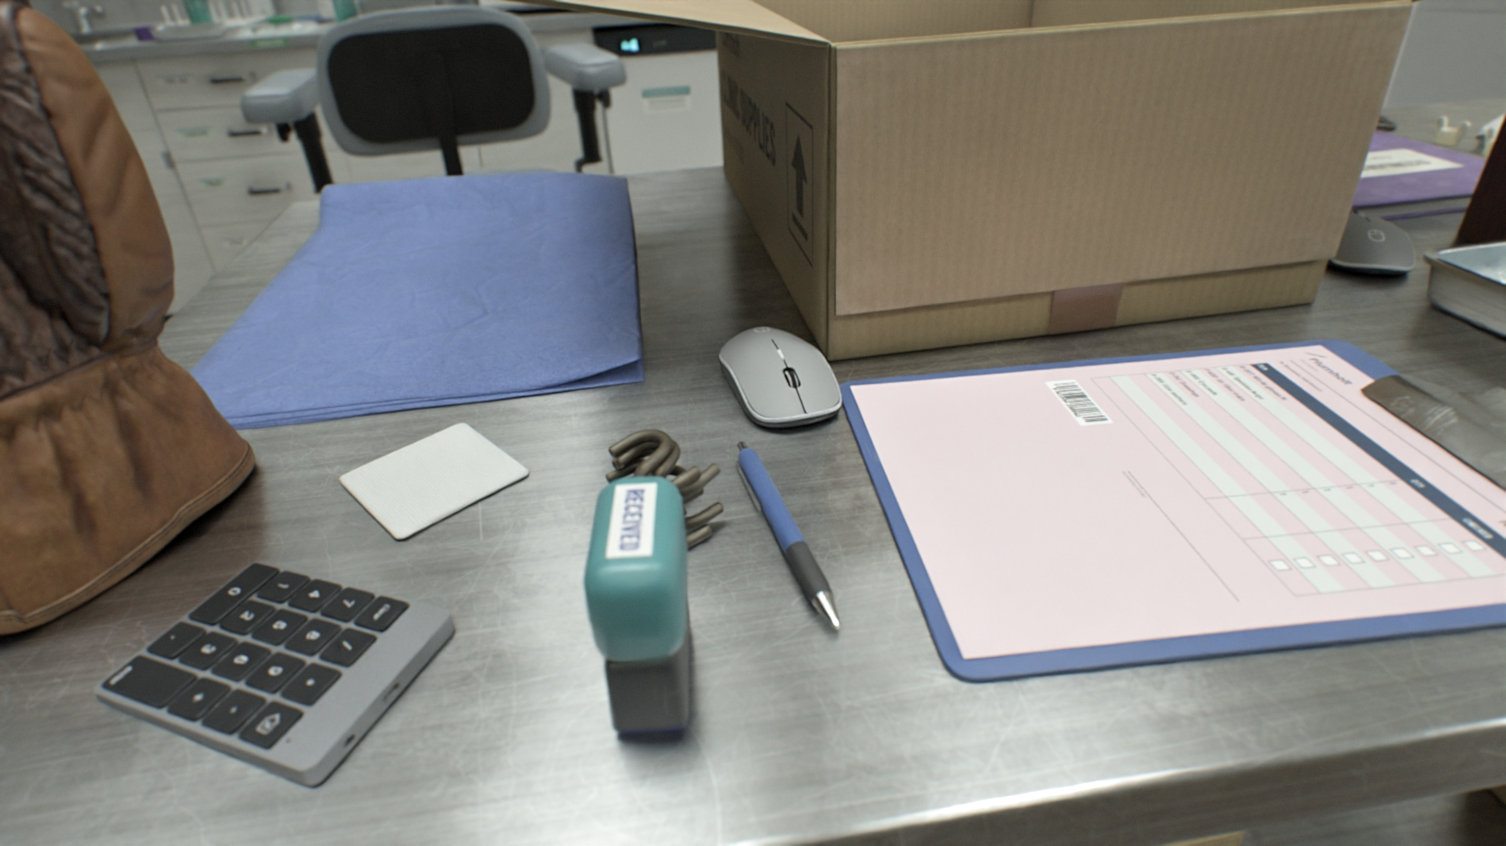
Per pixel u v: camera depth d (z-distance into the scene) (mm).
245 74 2407
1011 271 516
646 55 2545
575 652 335
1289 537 369
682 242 740
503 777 288
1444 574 346
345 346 582
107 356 375
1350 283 602
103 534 374
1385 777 294
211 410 429
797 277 592
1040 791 275
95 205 331
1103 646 322
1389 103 1807
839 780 281
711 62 2577
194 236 2607
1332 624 326
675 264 695
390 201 818
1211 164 504
